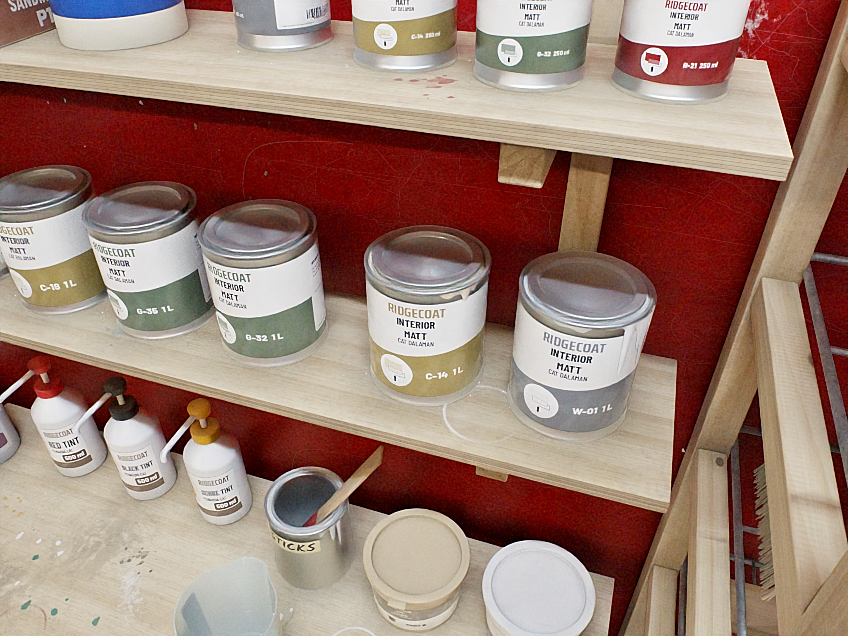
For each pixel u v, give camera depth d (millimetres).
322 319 690
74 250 709
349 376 660
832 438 714
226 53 509
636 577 957
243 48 520
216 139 748
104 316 738
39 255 693
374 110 423
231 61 493
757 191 590
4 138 855
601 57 501
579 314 521
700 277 656
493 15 421
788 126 551
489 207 687
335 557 907
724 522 633
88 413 903
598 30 527
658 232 643
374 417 616
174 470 1072
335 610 904
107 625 884
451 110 411
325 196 745
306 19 504
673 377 659
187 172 789
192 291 695
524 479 911
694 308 678
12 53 516
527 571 849
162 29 530
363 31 464
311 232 627
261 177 758
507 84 439
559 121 397
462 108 413
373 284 576
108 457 1117
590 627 884
